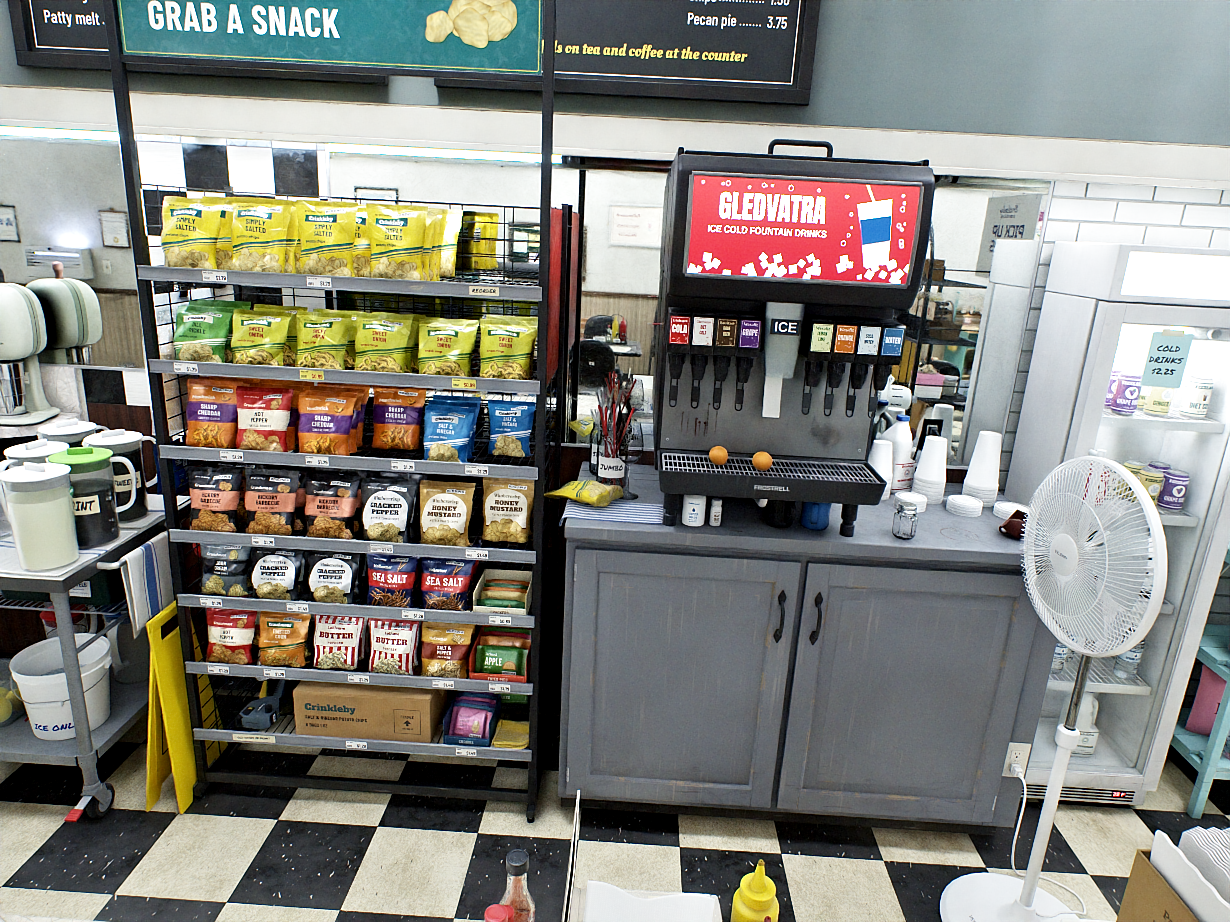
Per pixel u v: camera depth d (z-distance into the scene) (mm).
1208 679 2653
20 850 2220
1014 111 2089
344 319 2098
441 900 2129
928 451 2409
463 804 2482
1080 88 2067
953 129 2106
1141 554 1590
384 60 1854
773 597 2157
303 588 2345
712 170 1768
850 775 2310
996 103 2085
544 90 1852
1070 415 2265
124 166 1934
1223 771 2539
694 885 2221
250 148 2442
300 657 2362
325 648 2339
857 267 1803
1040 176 2126
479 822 2412
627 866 2275
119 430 2394
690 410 2123
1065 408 2289
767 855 2342
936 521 2285
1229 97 2061
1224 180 2119
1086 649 1863
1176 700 2441
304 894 2125
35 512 2021
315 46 1850
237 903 2087
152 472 2763
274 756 2654
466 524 2220
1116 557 1633
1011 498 2582
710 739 2292
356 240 2192
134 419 2709
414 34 1836
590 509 2229
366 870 2214
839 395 2098
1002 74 2064
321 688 2378
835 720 2260
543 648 2641
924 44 2051
